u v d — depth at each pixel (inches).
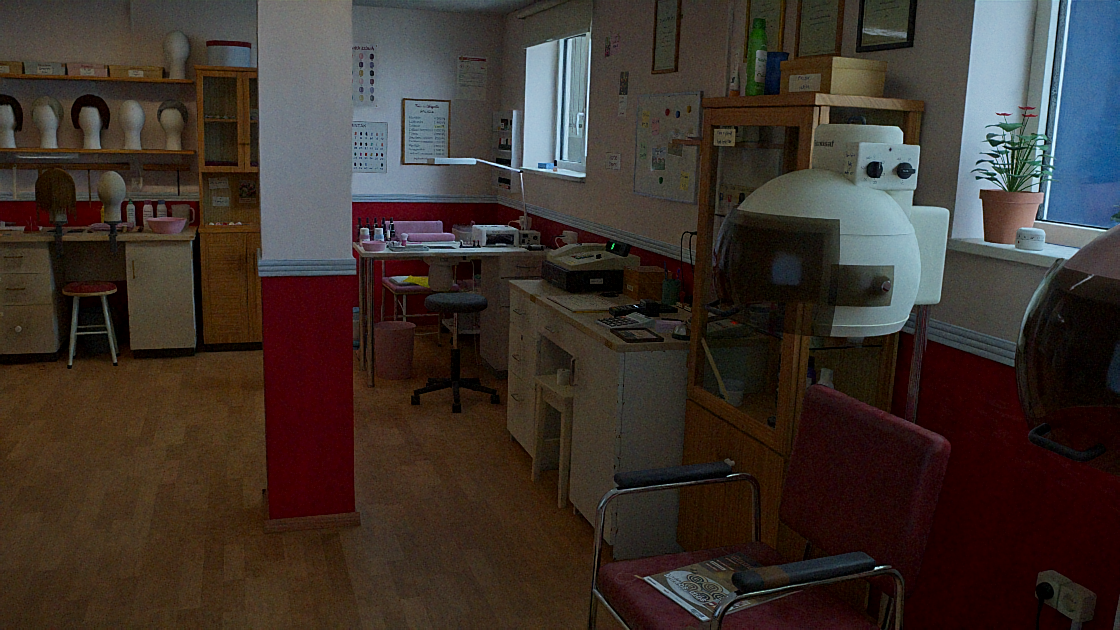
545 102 233.32
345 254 124.14
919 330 78.92
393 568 118.78
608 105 179.65
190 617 104.39
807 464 85.24
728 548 86.79
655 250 160.14
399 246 206.07
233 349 228.64
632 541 123.75
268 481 126.56
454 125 250.47
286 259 121.50
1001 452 87.62
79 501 134.68
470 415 184.40
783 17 120.44
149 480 144.05
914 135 95.99
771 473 100.93
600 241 185.78
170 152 218.94
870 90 96.10
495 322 209.97
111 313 220.96
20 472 144.49
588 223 190.59
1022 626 85.33
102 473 145.91
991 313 88.44
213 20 225.69
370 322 198.56
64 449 155.68
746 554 85.63
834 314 67.45
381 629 103.98
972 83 90.53
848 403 81.48
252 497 139.42
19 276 203.50
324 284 123.99
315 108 119.25
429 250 201.09
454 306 184.08
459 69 247.96
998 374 87.78
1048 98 91.53
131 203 224.62
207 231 219.48
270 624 103.85
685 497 121.10
